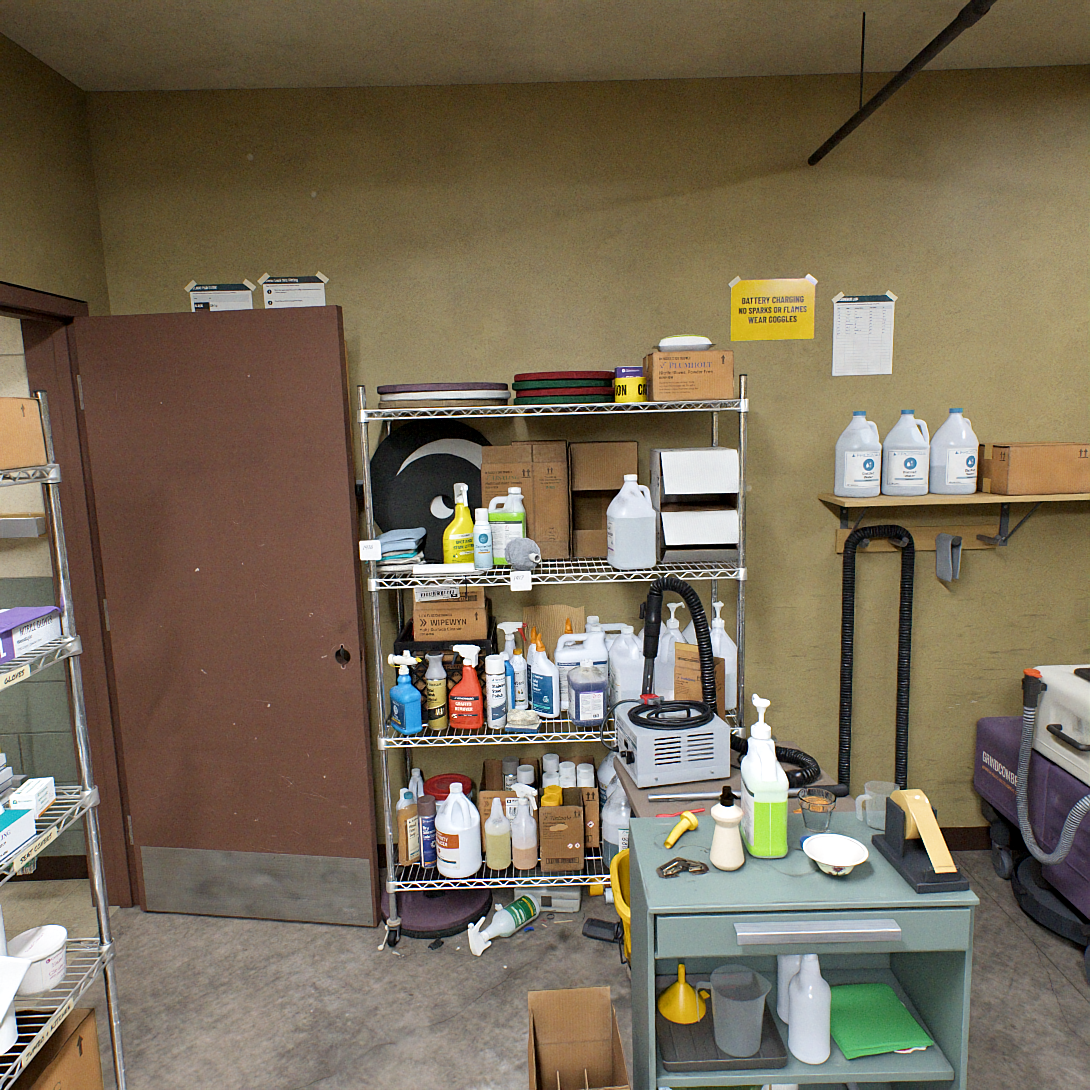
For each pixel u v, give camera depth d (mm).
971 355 3023
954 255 2967
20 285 2462
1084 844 2515
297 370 2634
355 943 2844
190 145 2884
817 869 1774
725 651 2873
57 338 2771
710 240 2950
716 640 2845
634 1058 2063
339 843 2883
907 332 3007
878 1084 2108
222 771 2911
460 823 2799
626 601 3153
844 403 3045
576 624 3149
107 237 2928
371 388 3019
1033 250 2968
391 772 3252
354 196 2915
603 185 2917
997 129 2903
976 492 2978
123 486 2795
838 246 2958
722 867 1769
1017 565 3147
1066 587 3162
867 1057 1801
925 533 3106
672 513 2746
